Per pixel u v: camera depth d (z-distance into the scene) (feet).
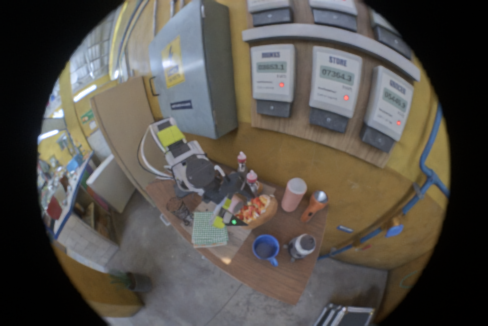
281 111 1.035
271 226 1.431
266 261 1.087
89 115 3.761
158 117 3.065
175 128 1.020
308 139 1.220
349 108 0.621
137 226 3.640
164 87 1.305
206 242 1.261
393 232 0.566
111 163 3.707
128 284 1.176
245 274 0.983
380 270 1.248
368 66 0.352
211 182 0.707
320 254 2.712
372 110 0.495
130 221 3.762
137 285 1.389
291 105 1.004
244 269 1.030
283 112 1.030
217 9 0.436
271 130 1.430
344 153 1.032
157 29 0.865
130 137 2.754
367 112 0.578
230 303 1.904
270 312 1.597
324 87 0.650
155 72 1.184
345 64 0.424
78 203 1.746
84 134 3.854
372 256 1.382
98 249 1.552
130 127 2.635
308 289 1.969
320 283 2.009
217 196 0.901
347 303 1.019
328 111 0.779
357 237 1.485
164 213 1.600
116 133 2.249
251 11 0.402
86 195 2.286
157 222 3.941
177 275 2.453
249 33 0.634
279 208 1.630
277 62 0.711
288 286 0.815
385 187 0.802
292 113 1.103
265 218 0.952
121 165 2.700
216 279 2.511
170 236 3.540
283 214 1.549
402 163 0.526
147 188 2.025
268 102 1.046
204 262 2.928
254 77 0.906
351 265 2.075
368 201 1.063
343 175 1.172
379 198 0.916
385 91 0.317
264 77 0.862
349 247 1.487
